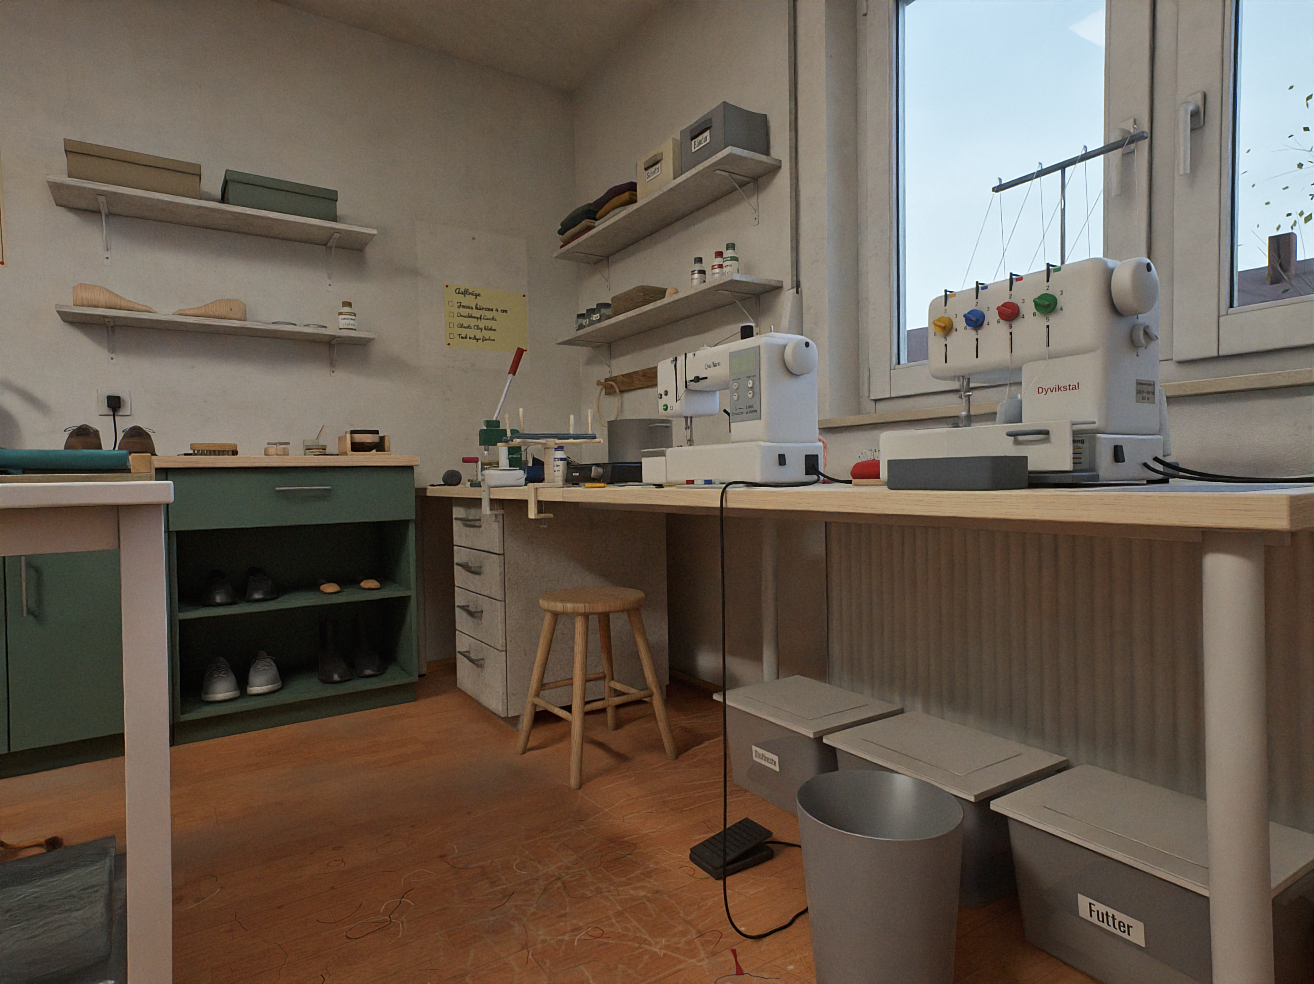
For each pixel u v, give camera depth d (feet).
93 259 8.138
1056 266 3.214
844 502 3.324
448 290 10.182
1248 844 2.254
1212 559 2.288
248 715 7.799
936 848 3.376
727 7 8.158
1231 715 2.262
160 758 2.840
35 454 2.674
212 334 8.716
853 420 6.643
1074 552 4.796
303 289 9.224
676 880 4.763
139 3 8.364
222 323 8.256
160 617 2.835
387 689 8.540
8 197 7.780
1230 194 4.747
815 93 7.109
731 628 8.391
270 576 9.021
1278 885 3.337
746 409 4.675
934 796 3.900
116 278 8.243
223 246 8.773
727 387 5.322
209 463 7.349
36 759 6.911
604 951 4.081
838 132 7.099
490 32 9.679
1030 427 3.052
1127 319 3.132
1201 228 4.834
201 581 8.646
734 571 8.316
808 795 3.970
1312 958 4.001
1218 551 2.272
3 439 7.759
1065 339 3.141
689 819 5.588
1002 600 5.217
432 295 10.070
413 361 9.938
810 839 3.598
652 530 8.335
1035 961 3.960
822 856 3.526
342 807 5.947
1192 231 4.875
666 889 4.664
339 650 9.442
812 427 4.764
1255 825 2.249
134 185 7.728
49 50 7.958
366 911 4.519
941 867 3.403
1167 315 5.053
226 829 5.641
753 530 8.025
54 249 7.968
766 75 7.668
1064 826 3.856
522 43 9.926
